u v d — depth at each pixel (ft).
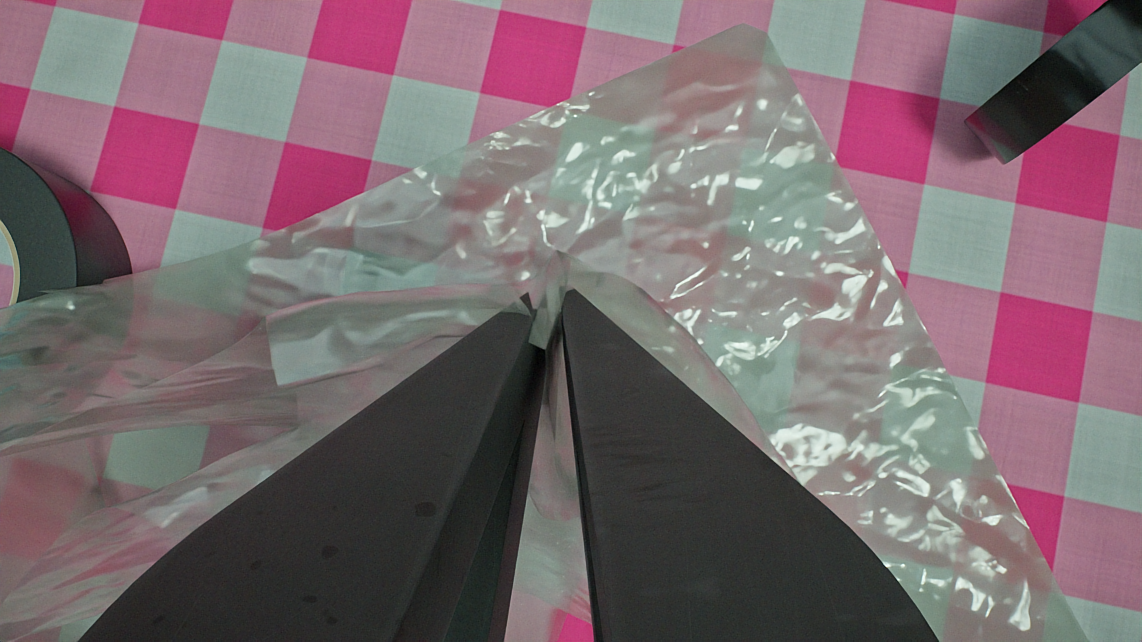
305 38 1.114
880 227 1.074
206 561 0.215
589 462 0.253
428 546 0.221
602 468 0.250
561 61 1.105
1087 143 1.081
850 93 1.094
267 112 1.104
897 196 1.078
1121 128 1.083
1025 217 1.072
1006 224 1.071
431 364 0.312
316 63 1.110
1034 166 1.079
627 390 0.290
